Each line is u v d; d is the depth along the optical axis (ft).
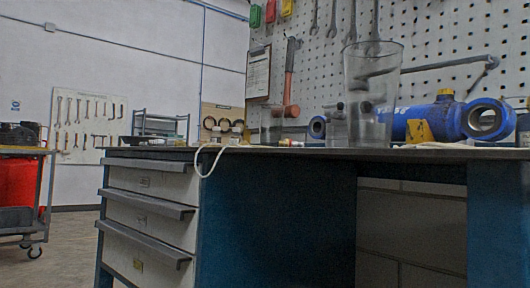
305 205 3.318
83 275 8.991
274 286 3.076
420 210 3.633
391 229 3.846
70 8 18.462
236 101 24.564
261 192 3.002
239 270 2.857
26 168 13.145
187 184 2.847
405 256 3.718
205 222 2.673
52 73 17.926
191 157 2.859
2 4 16.838
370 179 4.068
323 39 4.634
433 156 1.367
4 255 10.548
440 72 3.510
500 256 1.265
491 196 1.294
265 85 5.234
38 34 17.611
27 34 17.349
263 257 3.006
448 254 3.418
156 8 21.196
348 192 3.700
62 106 18.060
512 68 3.084
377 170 3.690
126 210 3.717
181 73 22.086
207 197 2.685
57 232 13.599
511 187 1.254
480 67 3.259
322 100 4.569
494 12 3.217
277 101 5.199
